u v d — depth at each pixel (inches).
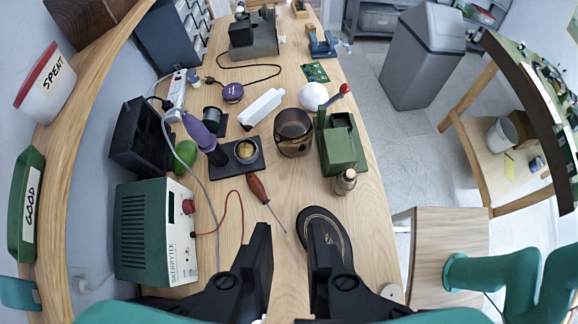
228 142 18.59
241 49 21.87
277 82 21.67
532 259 6.18
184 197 15.34
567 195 9.96
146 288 13.92
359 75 62.50
